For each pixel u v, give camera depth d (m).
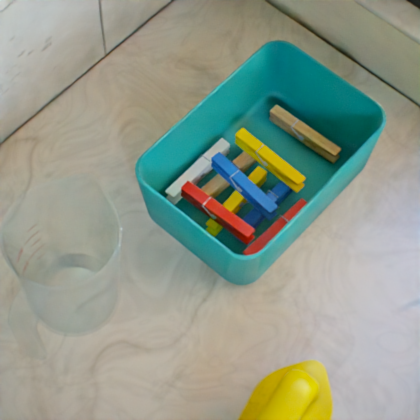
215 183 0.881
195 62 0.972
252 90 0.923
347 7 0.937
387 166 0.913
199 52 0.979
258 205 0.865
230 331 0.827
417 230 0.879
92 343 0.820
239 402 0.795
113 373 0.807
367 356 0.817
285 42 0.898
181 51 0.979
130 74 0.964
